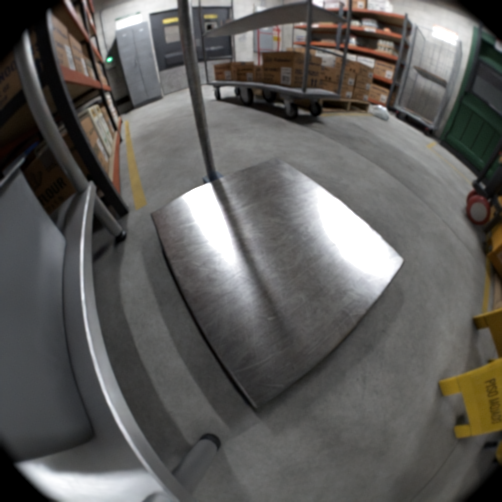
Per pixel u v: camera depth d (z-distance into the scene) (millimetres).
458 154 1189
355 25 1002
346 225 400
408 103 1705
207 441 203
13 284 66
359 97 1290
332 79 1007
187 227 401
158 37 1404
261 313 298
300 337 275
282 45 2655
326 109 1258
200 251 366
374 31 894
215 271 341
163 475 71
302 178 497
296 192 461
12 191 72
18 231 87
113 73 1488
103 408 97
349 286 320
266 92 1280
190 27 154
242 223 404
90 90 557
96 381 112
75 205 274
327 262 348
